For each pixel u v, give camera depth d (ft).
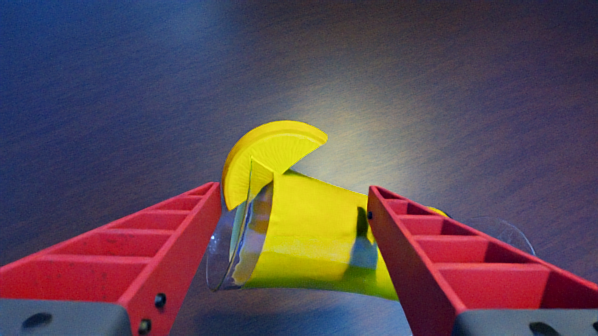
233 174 0.435
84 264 0.253
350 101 1.235
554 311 0.204
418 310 0.268
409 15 1.384
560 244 1.089
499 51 1.343
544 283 0.259
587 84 1.309
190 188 1.100
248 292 1.002
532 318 0.198
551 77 1.312
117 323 0.195
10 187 1.076
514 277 0.257
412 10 1.394
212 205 0.417
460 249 0.305
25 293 0.250
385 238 0.371
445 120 1.225
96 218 1.055
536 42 1.368
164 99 1.206
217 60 1.271
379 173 1.146
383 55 1.310
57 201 1.067
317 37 1.326
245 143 0.428
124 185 1.094
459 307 0.207
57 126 1.154
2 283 0.235
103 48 1.268
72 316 0.191
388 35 1.345
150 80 1.230
